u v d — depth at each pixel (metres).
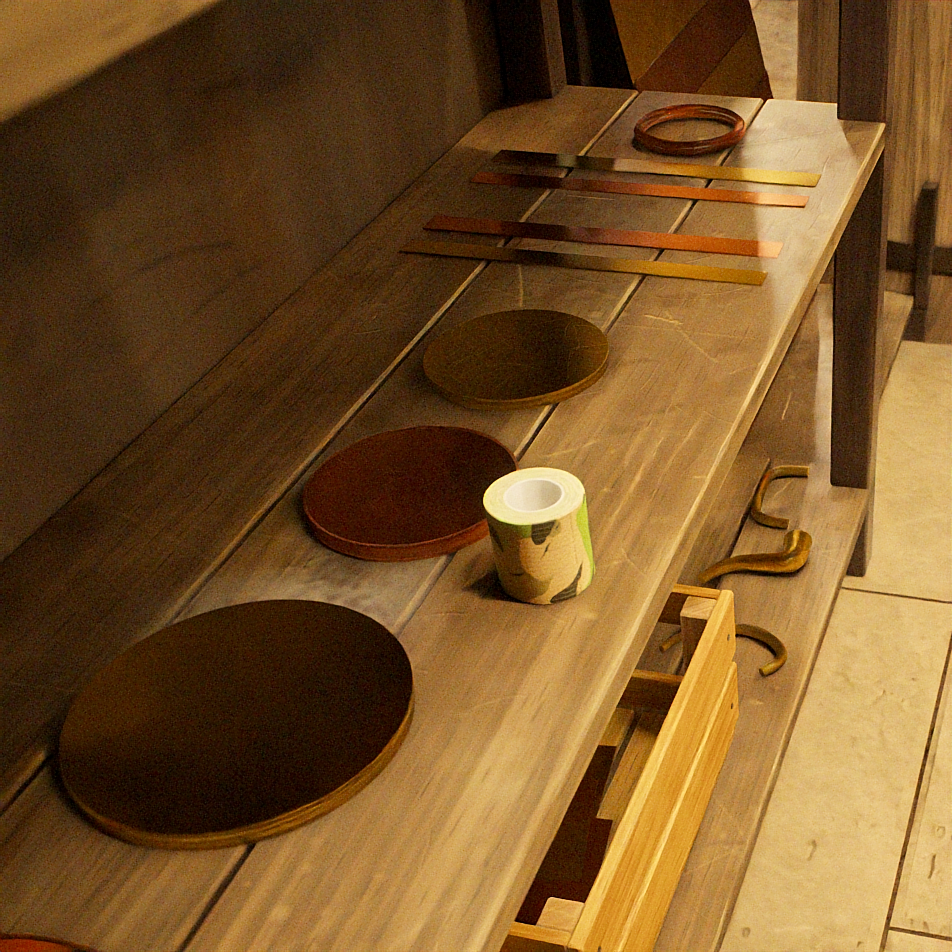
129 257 0.775
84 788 0.577
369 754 0.589
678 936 0.997
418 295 0.929
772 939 1.142
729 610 1.036
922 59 1.653
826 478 1.434
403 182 1.065
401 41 1.029
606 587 0.687
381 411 0.818
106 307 0.764
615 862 0.842
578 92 1.216
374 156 1.017
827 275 1.928
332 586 0.692
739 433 0.810
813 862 1.203
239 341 0.890
